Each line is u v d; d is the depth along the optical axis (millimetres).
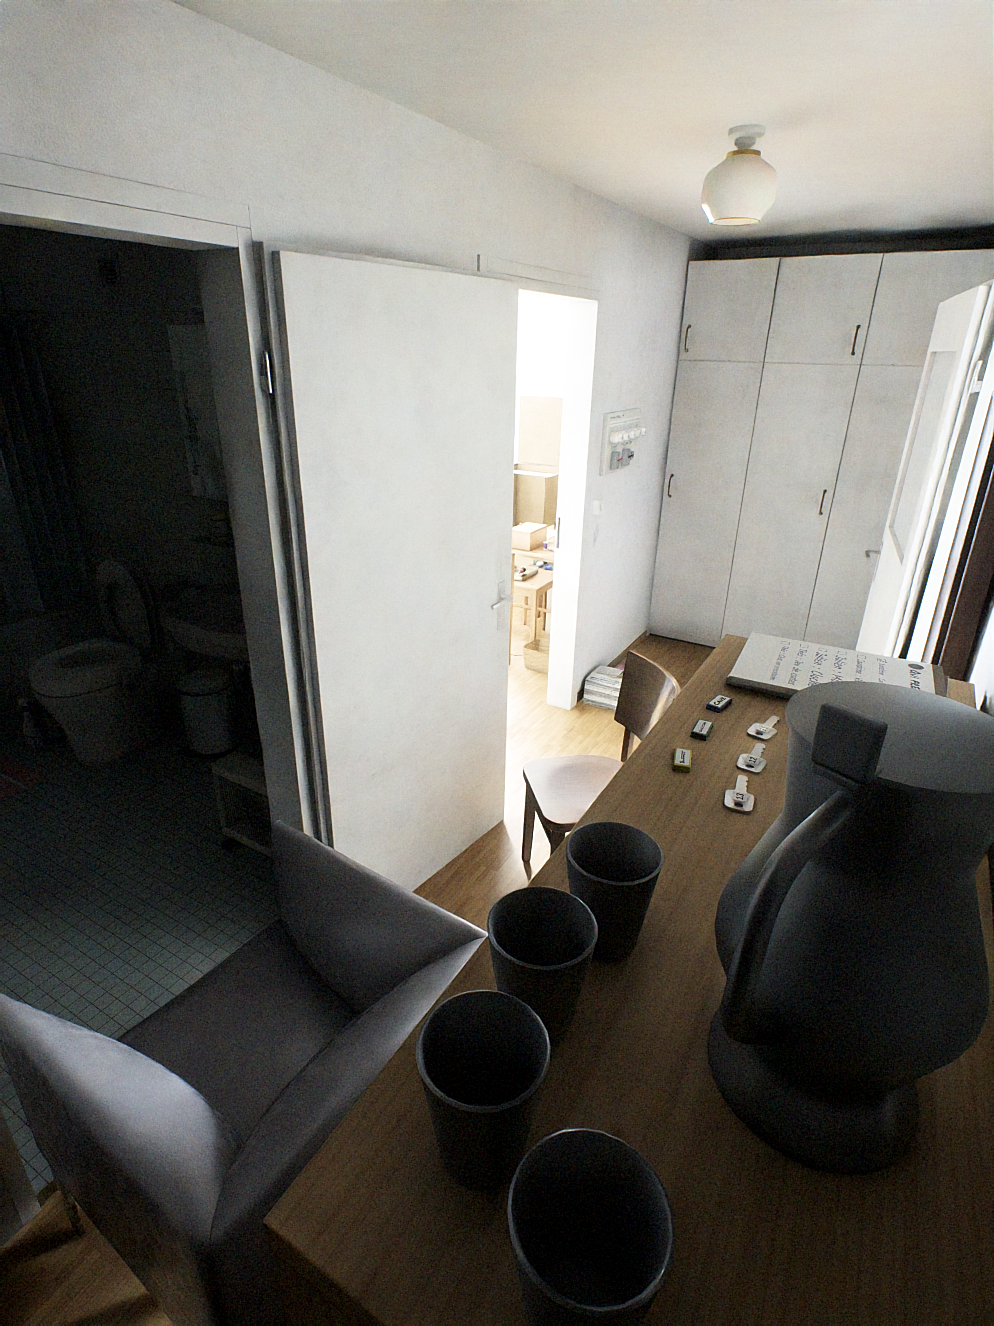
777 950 300
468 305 2039
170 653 3414
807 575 4228
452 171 2097
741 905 325
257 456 1714
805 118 1909
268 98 1526
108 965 2269
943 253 3414
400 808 2399
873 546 3995
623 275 3297
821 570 4178
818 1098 325
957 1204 311
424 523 2128
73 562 3718
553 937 398
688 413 4263
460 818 2718
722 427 4191
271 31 1431
